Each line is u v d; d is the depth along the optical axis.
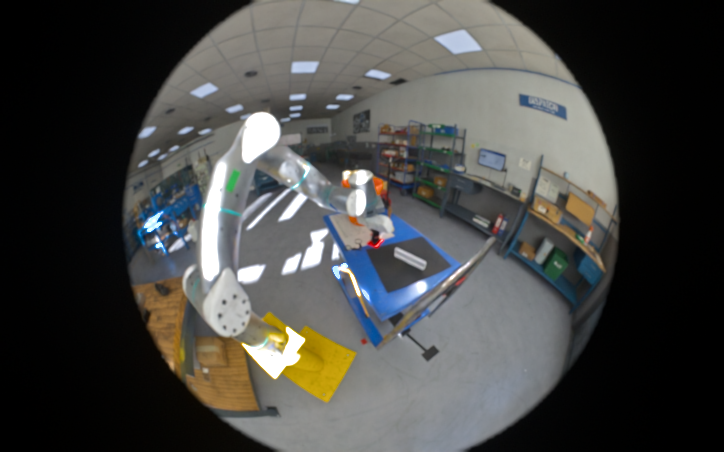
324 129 9.169
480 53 0.770
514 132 1.321
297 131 8.314
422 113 2.869
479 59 0.933
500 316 0.903
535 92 0.595
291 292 1.242
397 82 2.895
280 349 0.333
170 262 0.863
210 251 0.153
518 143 1.336
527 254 1.310
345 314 1.113
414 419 0.294
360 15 0.524
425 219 2.620
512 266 1.459
